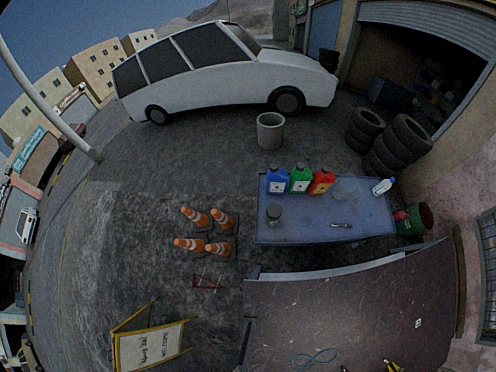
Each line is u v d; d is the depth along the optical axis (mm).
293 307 459
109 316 768
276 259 1303
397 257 935
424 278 370
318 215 688
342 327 372
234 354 780
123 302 946
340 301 444
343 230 636
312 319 420
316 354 316
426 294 310
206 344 830
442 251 401
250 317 441
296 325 413
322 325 397
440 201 782
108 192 1849
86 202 1774
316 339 362
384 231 599
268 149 1988
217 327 950
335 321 396
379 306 383
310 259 1273
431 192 934
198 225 1486
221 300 1107
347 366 236
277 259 1303
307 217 687
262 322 432
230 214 1541
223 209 1596
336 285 486
